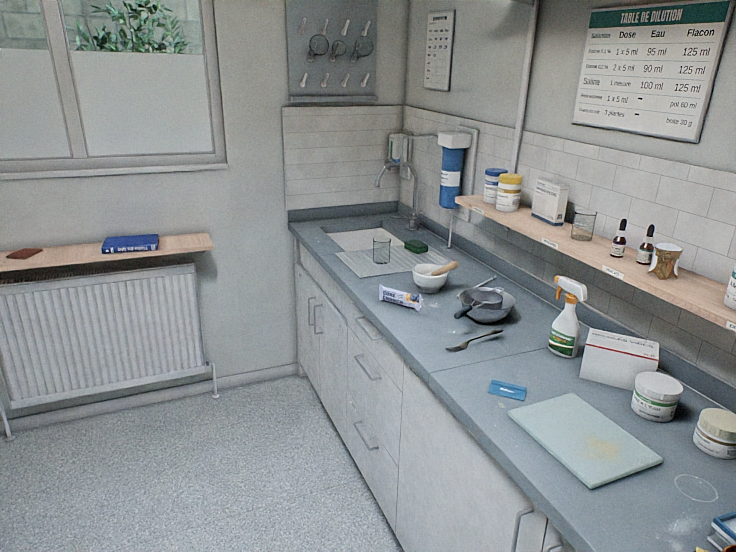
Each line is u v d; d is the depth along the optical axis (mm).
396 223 2758
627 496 1083
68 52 2196
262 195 2653
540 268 1941
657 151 1464
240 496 2250
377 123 2733
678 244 1428
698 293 1260
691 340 1431
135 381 2653
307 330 2765
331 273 2176
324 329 2472
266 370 3010
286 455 2479
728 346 1342
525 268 2019
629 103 1513
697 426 1226
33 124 2244
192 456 2463
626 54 1503
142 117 2384
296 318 2956
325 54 2511
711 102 1315
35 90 2206
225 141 2506
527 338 1668
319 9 2432
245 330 2882
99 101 2302
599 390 1419
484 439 1256
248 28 2365
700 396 1407
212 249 2452
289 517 2154
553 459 1174
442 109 2436
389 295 1861
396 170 2868
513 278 2078
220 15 2307
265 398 2877
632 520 1028
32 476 2340
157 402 2830
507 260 2114
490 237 2200
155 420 2694
